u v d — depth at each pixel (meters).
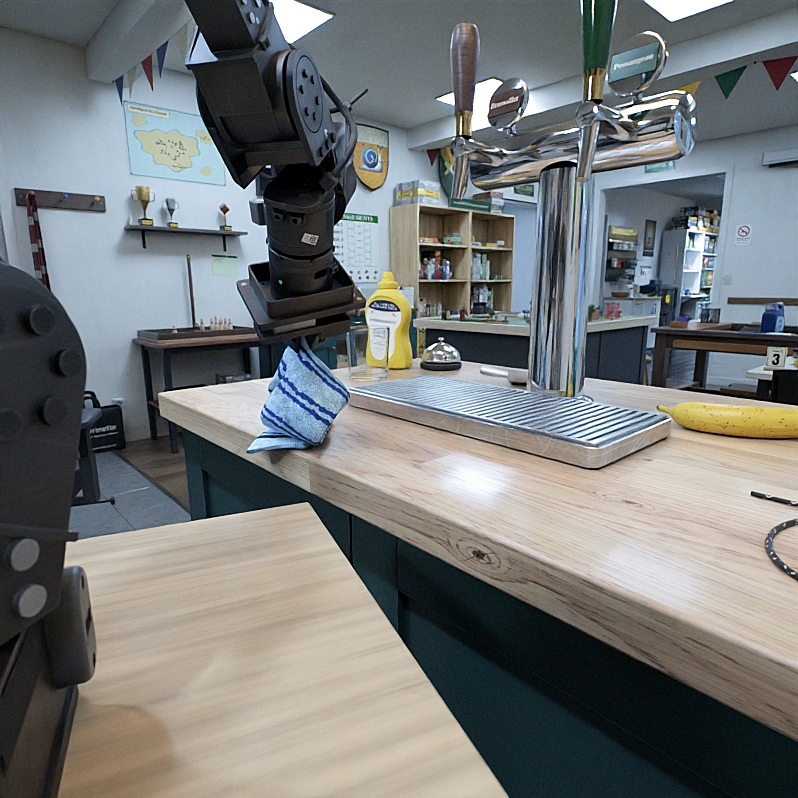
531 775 0.419
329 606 0.296
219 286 4.186
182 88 3.785
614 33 3.223
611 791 0.365
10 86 3.154
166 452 3.658
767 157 5.188
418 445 0.564
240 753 0.203
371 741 0.208
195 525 0.398
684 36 3.265
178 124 3.802
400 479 0.466
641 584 0.301
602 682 0.349
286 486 0.636
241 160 0.427
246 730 0.214
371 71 3.781
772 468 0.487
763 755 0.281
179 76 3.760
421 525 0.415
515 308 7.491
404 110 4.637
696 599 0.286
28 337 0.165
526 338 2.734
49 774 0.186
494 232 6.089
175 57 3.523
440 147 5.186
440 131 4.891
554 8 2.926
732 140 5.483
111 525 2.542
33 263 3.363
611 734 0.359
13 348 0.161
